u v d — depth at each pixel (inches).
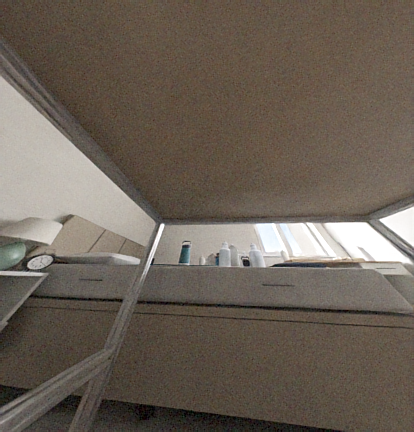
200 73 9.01
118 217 62.79
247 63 8.55
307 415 13.21
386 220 54.86
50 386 9.77
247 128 12.16
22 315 22.18
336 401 13.63
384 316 18.01
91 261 32.71
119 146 14.14
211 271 25.02
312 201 22.64
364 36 7.51
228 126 12.05
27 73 8.90
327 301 20.05
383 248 56.32
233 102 10.43
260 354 16.50
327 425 12.74
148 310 21.04
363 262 51.61
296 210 25.56
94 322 20.53
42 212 35.63
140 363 16.88
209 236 91.20
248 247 82.16
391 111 10.71
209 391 14.81
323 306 19.79
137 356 17.37
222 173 17.30
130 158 15.51
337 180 17.94
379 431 12.29
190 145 13.83
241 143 13.49
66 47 8.14
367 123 11.54
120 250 59.46
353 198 21.57
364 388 14.04
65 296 24.36
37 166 35.07
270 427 14.18
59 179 39.86
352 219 26.36
